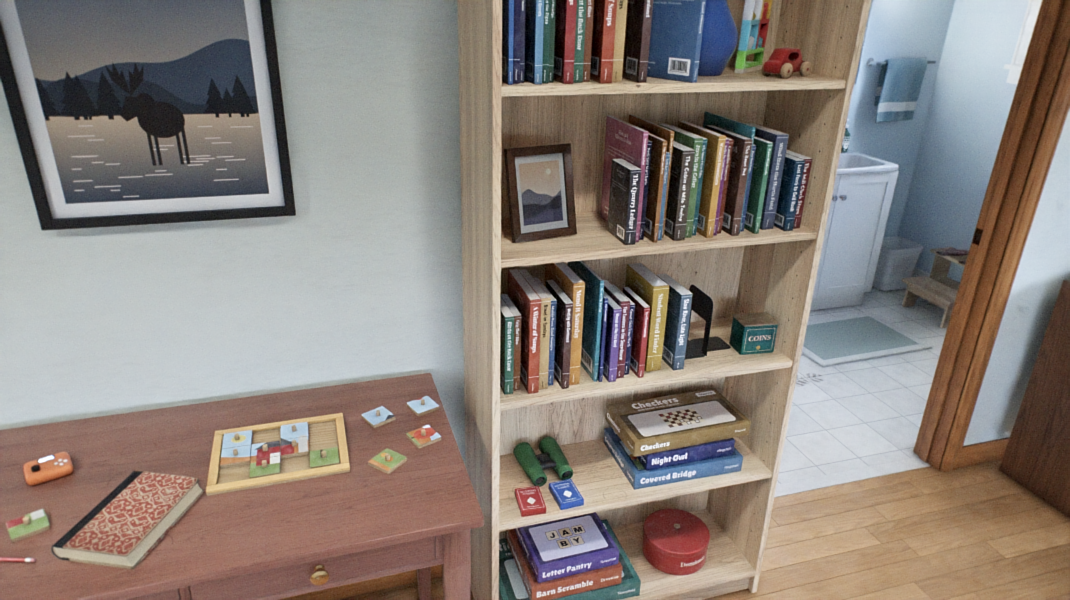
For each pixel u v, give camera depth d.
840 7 1.639
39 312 1.626
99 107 1.494
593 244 1.659
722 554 2.266
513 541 2.131
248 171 1.627
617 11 1.457
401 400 1.818
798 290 1.874
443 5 1.634
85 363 1.699
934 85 4.357
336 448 1.604
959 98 4.205
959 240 4.295
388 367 1.942
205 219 1.628
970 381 2.677
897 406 3.266
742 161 1.667
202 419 1.721
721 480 2.028
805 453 2.917
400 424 1.721
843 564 2.365
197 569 1.293
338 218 1.746
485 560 1.952
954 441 2.778
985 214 2.530
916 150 4.509
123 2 1.437
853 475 2.791
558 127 1.776
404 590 2.215
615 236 1.705
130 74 1.487
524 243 1.653
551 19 1.435
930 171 4.442
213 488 1.474
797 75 1.706
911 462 2.879
